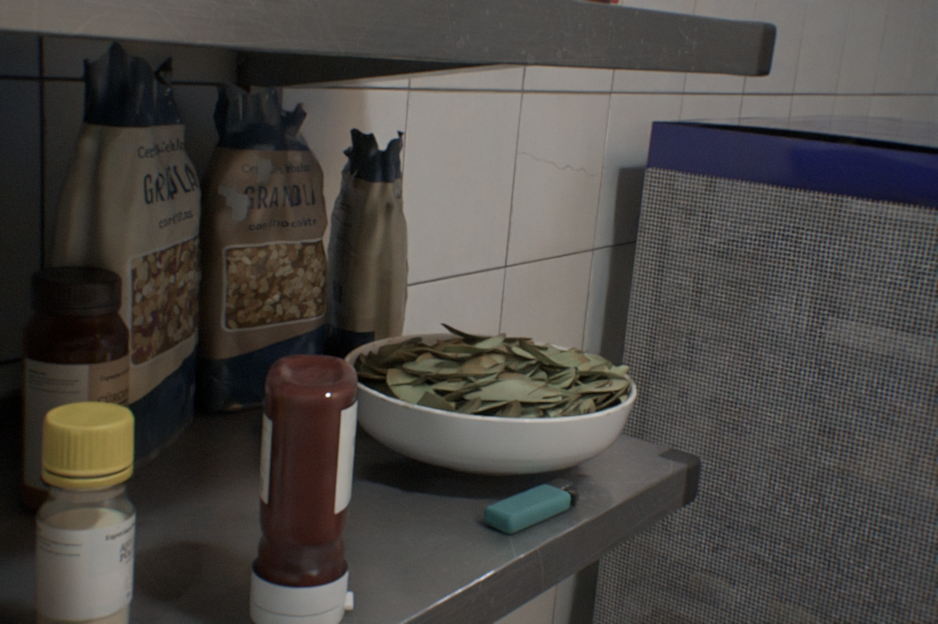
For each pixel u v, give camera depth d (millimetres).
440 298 1265
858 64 2177
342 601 599
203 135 956
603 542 782
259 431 863
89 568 528
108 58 726
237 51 967
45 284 672
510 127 1308
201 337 876
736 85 1771
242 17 440
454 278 1279
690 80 1644
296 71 930
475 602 663
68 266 710
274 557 576
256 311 885
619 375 815
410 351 873
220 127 863
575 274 1494
